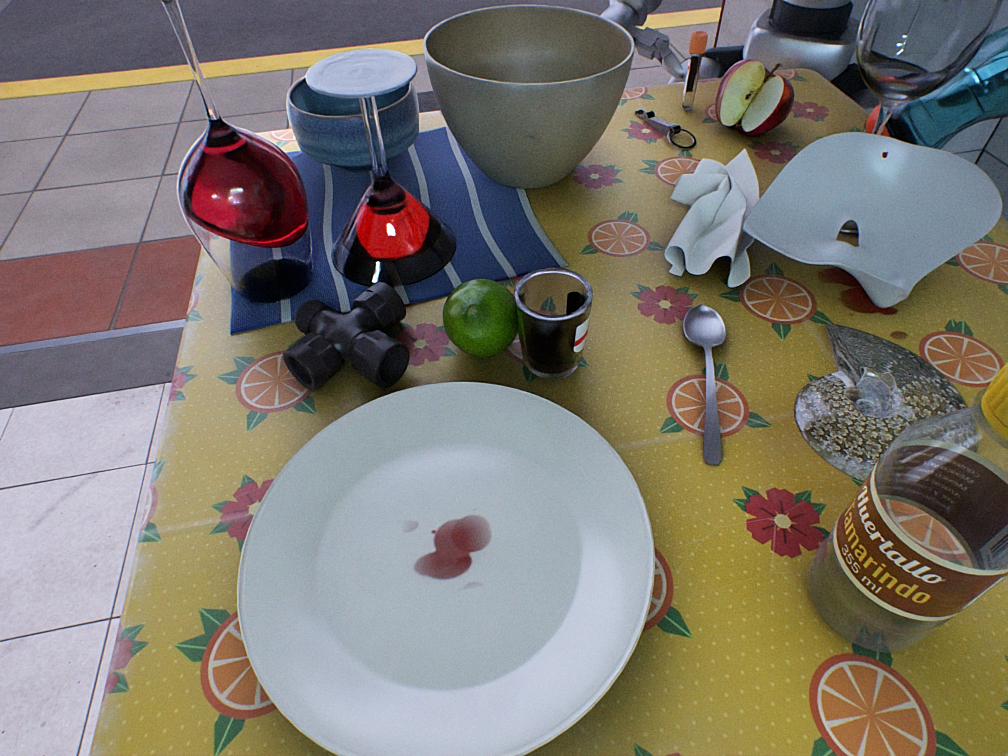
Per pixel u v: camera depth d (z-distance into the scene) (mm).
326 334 439
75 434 1373
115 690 312
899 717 293
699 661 313
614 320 479
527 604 329
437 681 305
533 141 524
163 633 330
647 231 554
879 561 268
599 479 368
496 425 402
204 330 486
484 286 424
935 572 250
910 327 465
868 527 270
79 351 1547
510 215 575
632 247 539
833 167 517
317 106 647
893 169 508
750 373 439
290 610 324
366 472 386
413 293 505
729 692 303
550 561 345
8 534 1214
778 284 502
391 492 377
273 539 347
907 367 421
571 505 367
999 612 324
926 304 481
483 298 417
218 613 337
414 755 272
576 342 411
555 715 281
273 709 304
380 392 438
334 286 515
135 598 344
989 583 249
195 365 461
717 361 448
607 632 308
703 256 516
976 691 300
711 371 425
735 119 652
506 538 355
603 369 446
